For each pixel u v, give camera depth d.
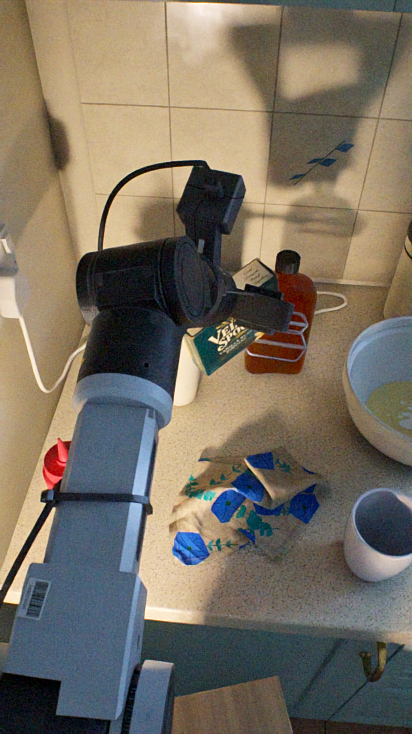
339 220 0.920
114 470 0.287
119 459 0.290
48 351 0.938
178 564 0.663
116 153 0.870
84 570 0.261
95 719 0.236
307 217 0.922
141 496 0.283
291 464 0.756
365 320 0.949
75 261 1.045
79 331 1.107
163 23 0.724
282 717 0.595
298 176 0.869
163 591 0.643
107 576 0.259
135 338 0.315
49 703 0.240
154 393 0.305
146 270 0.331
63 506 0.278
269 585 0.648
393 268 0.981
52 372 0.966
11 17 0.691
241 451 0.772
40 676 0.237
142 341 0.315
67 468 0.291
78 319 1.094
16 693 0.243
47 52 0.773
